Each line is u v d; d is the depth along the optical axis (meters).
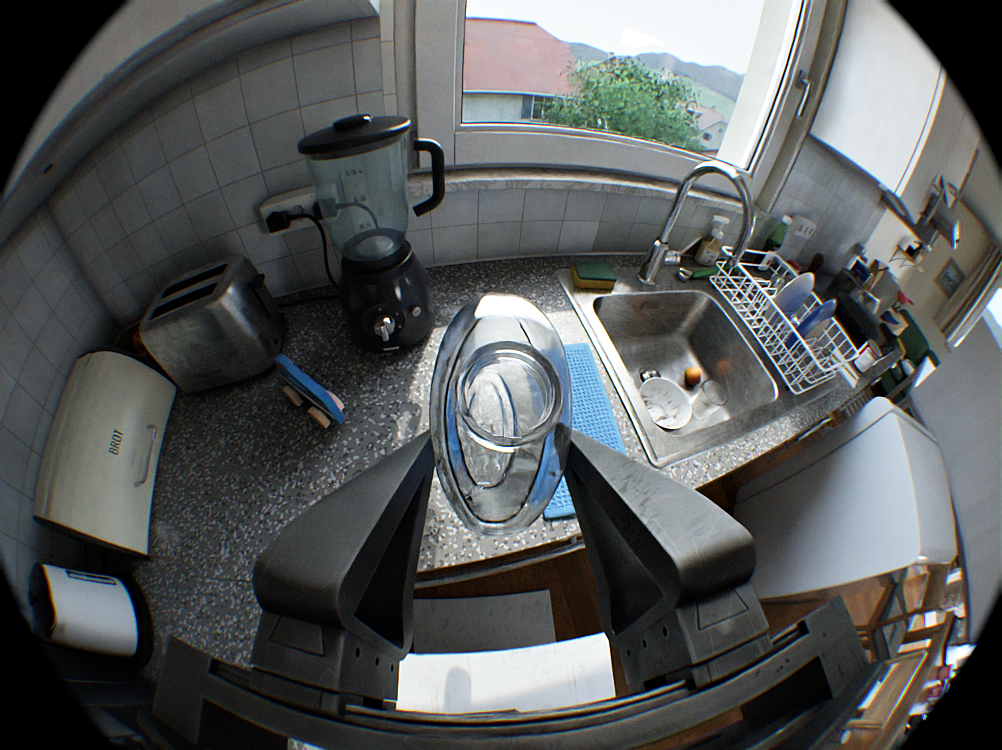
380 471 0.081
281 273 0.588
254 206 0.444
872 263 1.145
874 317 0.958
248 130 0.324
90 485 0.199
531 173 0.582
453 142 0.510
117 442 0.279
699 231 0.782
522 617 1.018
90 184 0.171
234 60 0.207
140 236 0.342
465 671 0.382
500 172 0.573
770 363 0.633
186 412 0.439
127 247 0.335
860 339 0.778
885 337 0.857
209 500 0.360
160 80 0.109
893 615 0.450
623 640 0.063
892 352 0.807
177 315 0.334
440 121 0.468
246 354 0.444
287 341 0.555
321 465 0.427
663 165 0.625
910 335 1.564
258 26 0.128
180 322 0.337
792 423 0.531
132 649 0.134
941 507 0.302
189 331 0.354
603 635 0.426
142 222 0.324
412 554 0.083
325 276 0.638
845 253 0.994
